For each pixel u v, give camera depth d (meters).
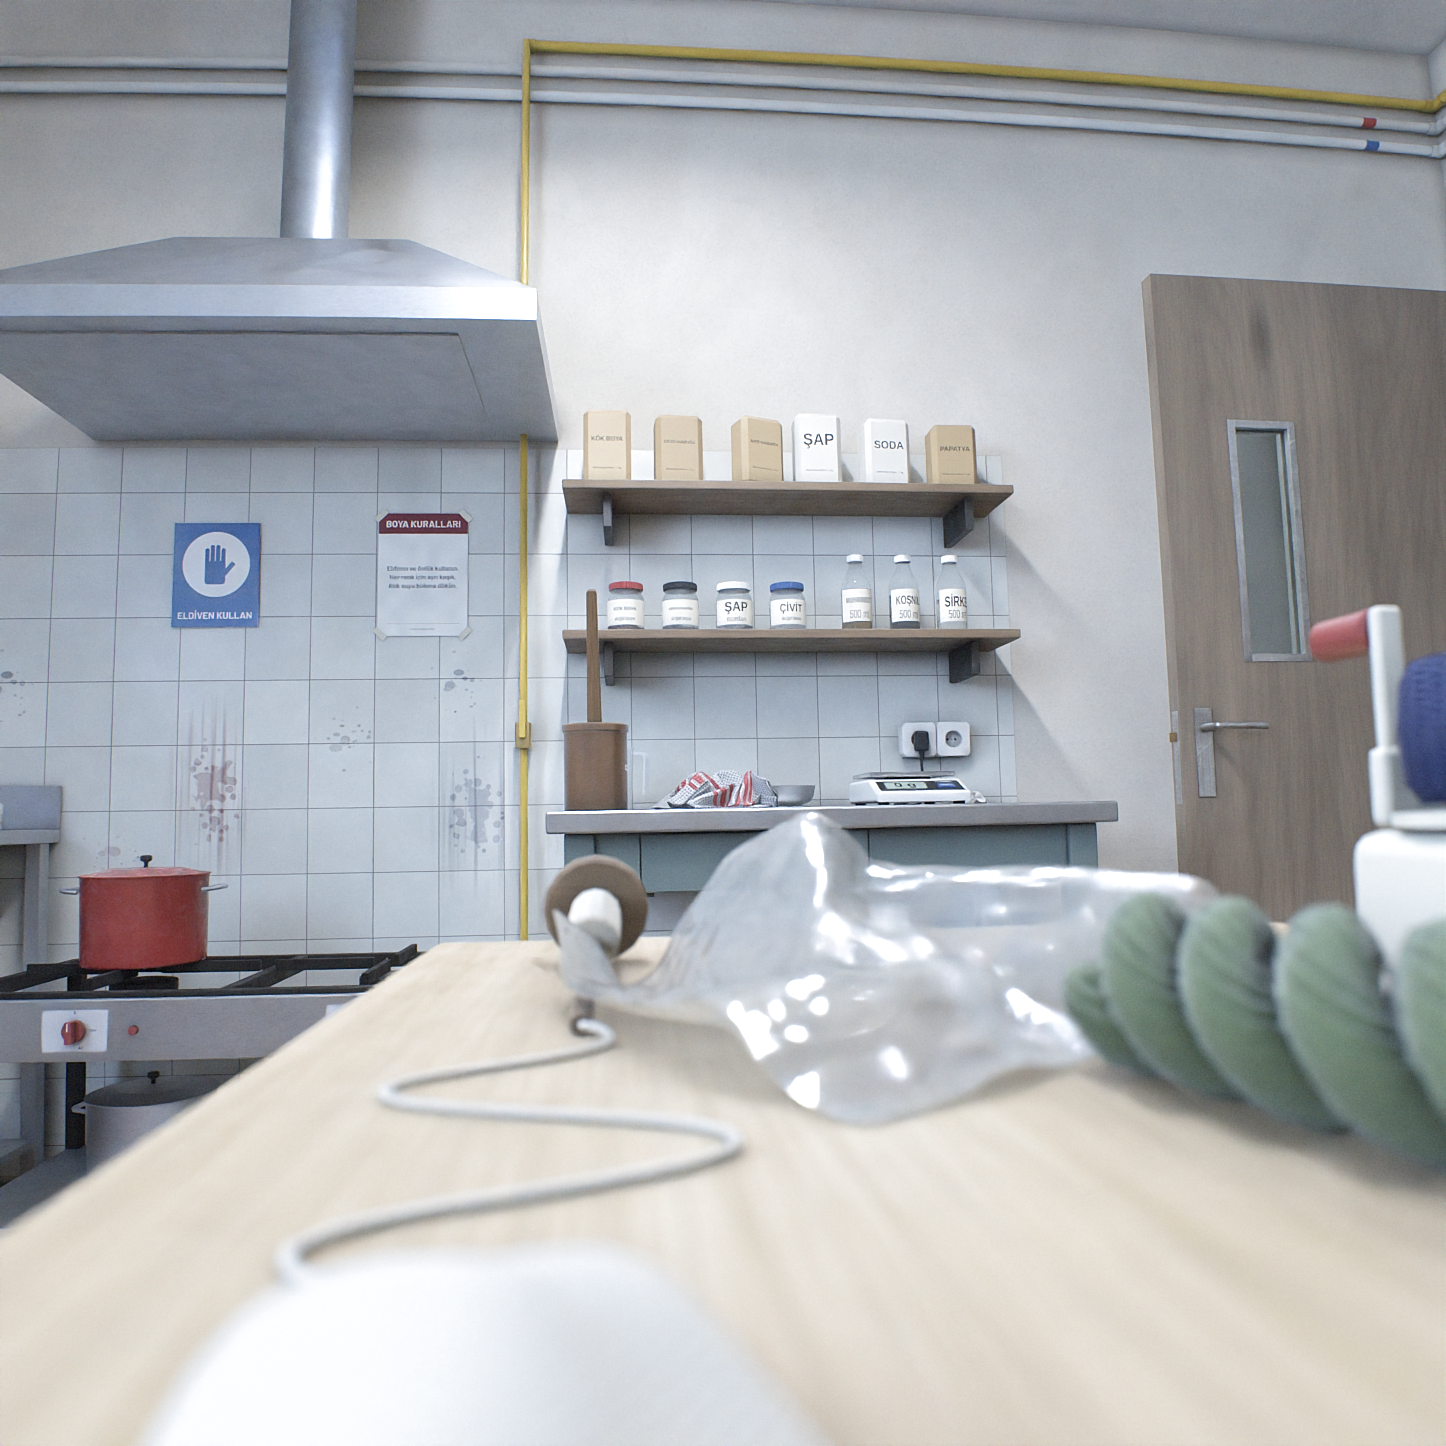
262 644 2.372
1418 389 2.401
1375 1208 0.214
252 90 2.455
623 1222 0.220
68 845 2.292
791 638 2.288
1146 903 0.323
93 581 2.348
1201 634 2.293
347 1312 0.102
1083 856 1.901
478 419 2.313
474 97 2.510
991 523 2.563
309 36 2.280
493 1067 0.353
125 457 2.379
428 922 2.352
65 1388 0.153
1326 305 2.397
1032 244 2.643
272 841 2.335
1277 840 2.267
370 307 1.837
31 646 2.322
